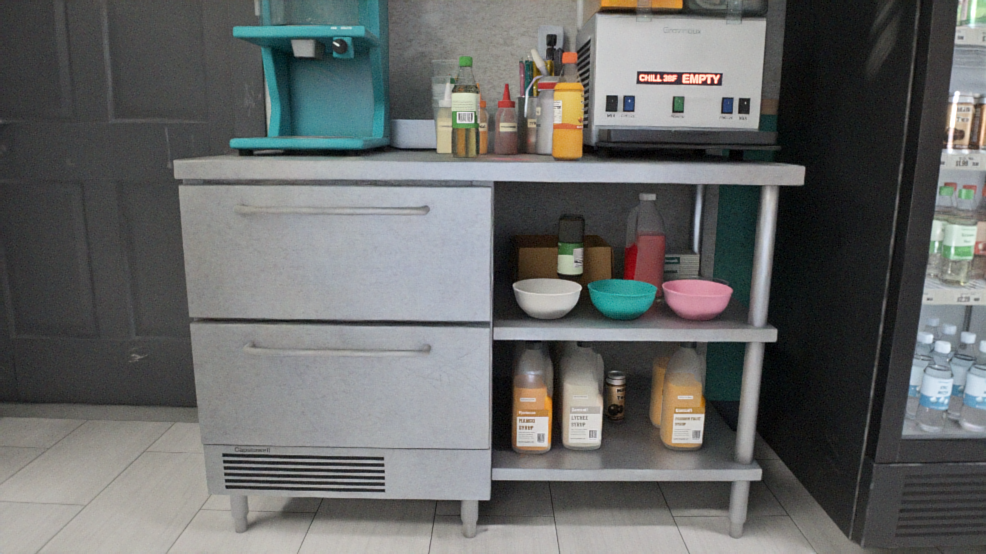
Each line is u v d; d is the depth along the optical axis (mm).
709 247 2078
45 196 2156
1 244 2193
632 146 1417
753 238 2072
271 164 1357
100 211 2164
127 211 2170
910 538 1473
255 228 1381
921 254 1340
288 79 1846
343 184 1397
